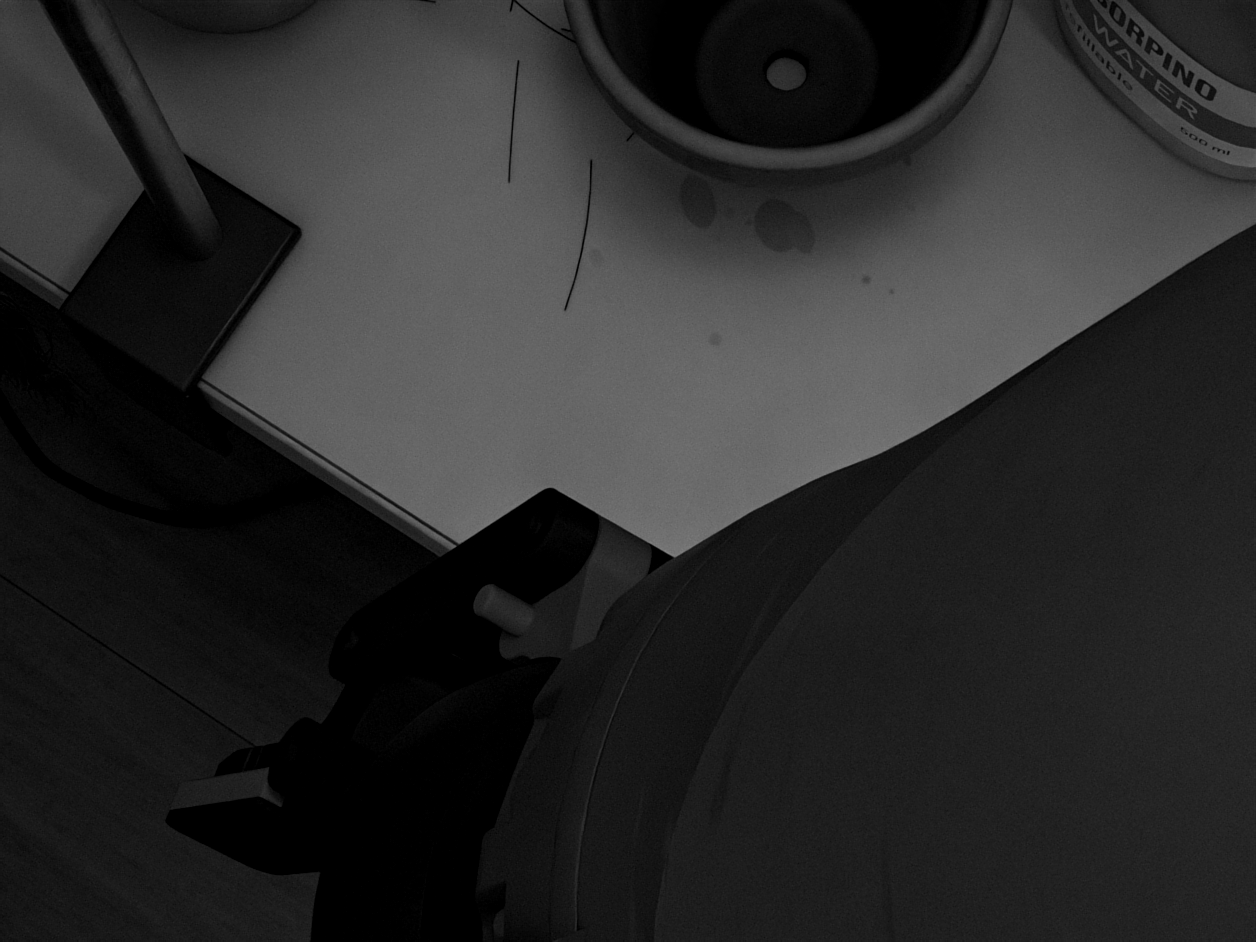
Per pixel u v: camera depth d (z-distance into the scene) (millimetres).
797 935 279
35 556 1790
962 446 290
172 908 1745
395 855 394
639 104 827
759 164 824
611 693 336
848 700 275
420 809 394
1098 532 245
